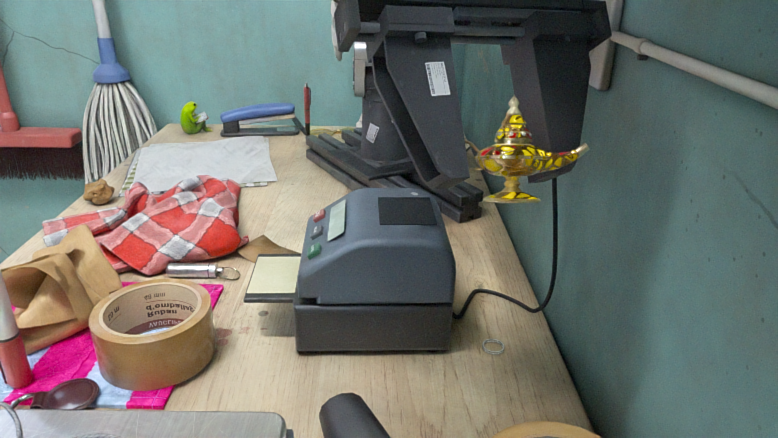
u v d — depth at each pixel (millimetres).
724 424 292
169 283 531
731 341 288
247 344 537
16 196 1339
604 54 435
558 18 303
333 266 482
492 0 300
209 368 506
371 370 507
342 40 287
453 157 279
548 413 464
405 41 282
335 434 387
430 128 278
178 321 546
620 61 425
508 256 699
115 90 1165
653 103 373
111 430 368
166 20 1178
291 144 1073
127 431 368
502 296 614
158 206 679
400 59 280
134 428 370
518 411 466
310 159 989
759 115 269
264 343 539
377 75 299
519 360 523
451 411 464
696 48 324
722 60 299
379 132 831
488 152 283
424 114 279
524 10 307
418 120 277
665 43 359
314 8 1169
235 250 690
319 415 415
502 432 375
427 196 572
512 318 582
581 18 307
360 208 534
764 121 266
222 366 509
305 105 1011
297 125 1164
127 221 659
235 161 970
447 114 282
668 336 350
